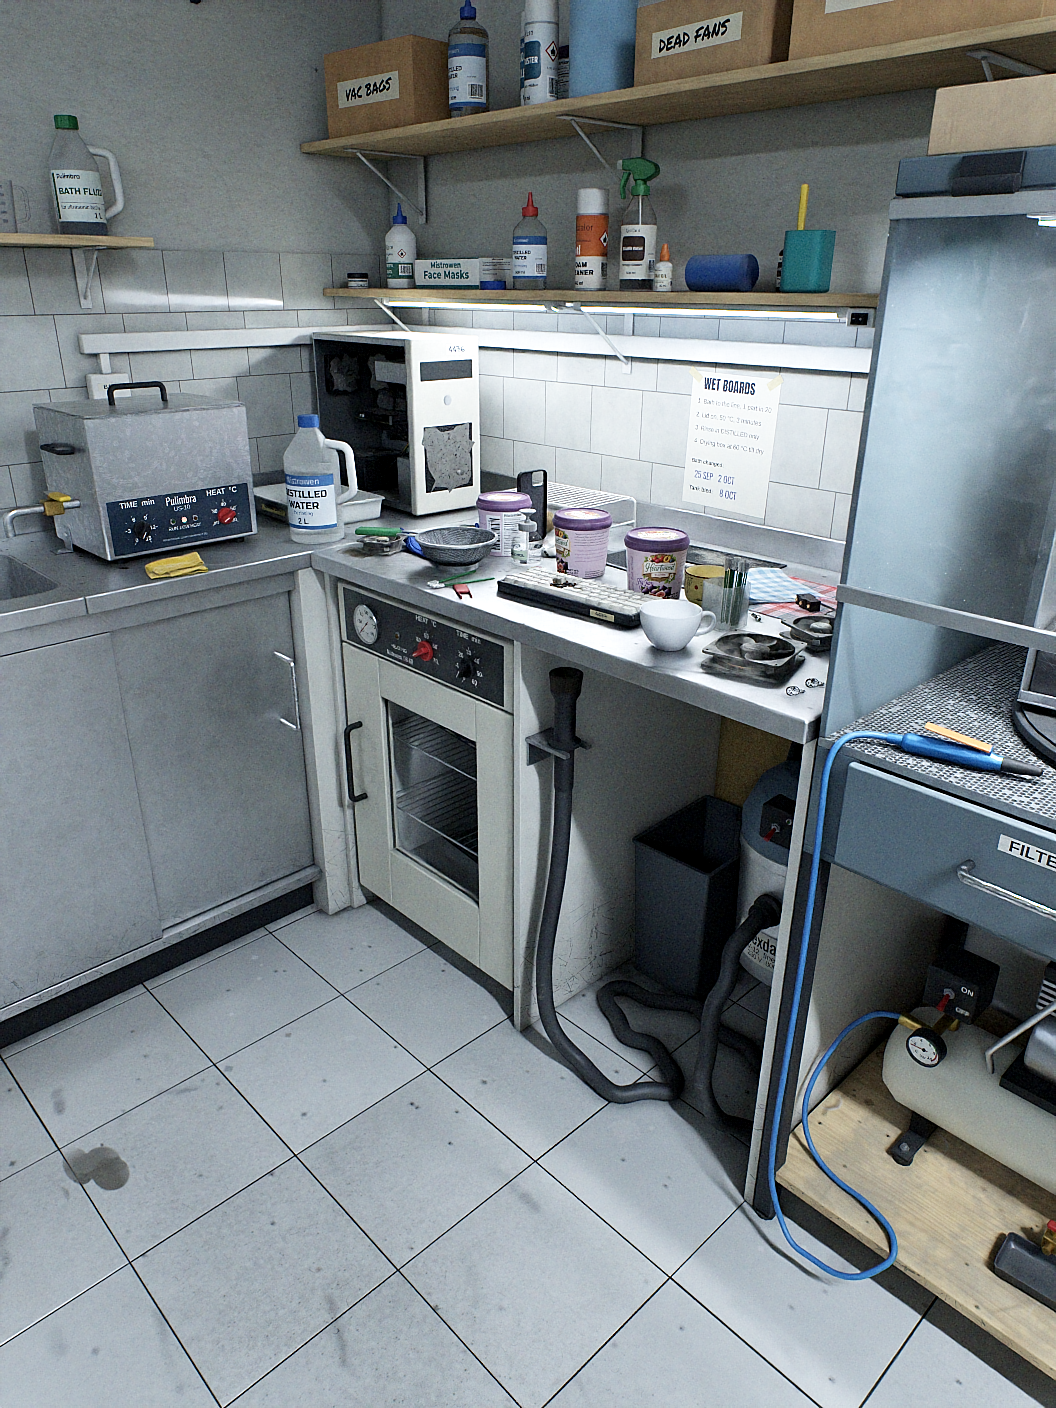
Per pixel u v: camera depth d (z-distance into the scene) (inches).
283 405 99.02
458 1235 62.18
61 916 75.32
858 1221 58.12
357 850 92.52
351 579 76.58
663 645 58.12
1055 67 55.38
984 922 45.45
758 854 69.74
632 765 78.97
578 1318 57.22
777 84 60.31
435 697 75.44
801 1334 56.38
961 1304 53.49
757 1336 56.27
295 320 97.23
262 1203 64.31
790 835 66.64
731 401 77.50
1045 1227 57.77
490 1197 64.86
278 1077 74.48
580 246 77.37
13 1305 57.89
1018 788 44.88
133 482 74.39
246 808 85.40
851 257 67.90
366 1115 71.10
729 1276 59.65
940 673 58.03
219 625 78.39
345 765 88.44
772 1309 57.75
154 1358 55.06
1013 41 49.41
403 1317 57.26
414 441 87.83
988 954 74.88
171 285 88.04
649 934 83.16
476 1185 65.62
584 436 89.81
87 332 84.36
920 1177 60.98
